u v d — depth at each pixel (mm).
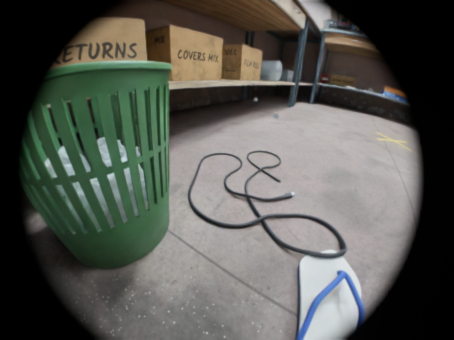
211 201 393
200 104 1460
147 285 229
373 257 270
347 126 1119
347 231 324
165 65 177
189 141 721
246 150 659
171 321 193
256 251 286
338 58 2004
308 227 334
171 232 314
